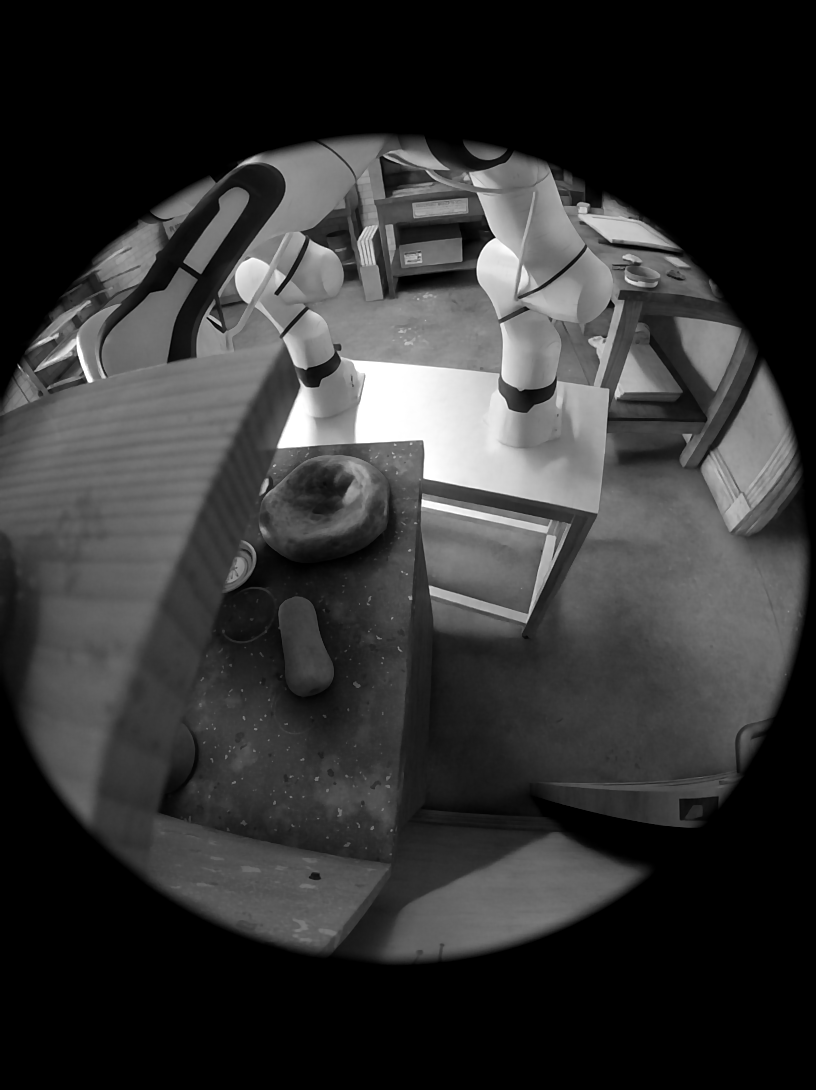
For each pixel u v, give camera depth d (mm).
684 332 1655
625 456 1728
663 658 1207
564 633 1317
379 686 443
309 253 652
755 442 1242
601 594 1374
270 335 3042
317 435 938
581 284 484
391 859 343
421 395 967
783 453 1064
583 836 794
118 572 77
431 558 1576
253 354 123
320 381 899
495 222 454
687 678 1154
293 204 287
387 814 367
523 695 1225
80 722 59
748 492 1294
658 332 1919
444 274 3262
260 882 233
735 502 1370
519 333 633
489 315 2679
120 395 126
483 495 775
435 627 1405
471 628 1382
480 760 1136
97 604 73
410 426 903
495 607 1268
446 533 1636
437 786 1113
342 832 362
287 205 283
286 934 153
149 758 65
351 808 374
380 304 3052
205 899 177
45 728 59
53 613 74
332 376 907
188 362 129
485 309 2744
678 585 1339
